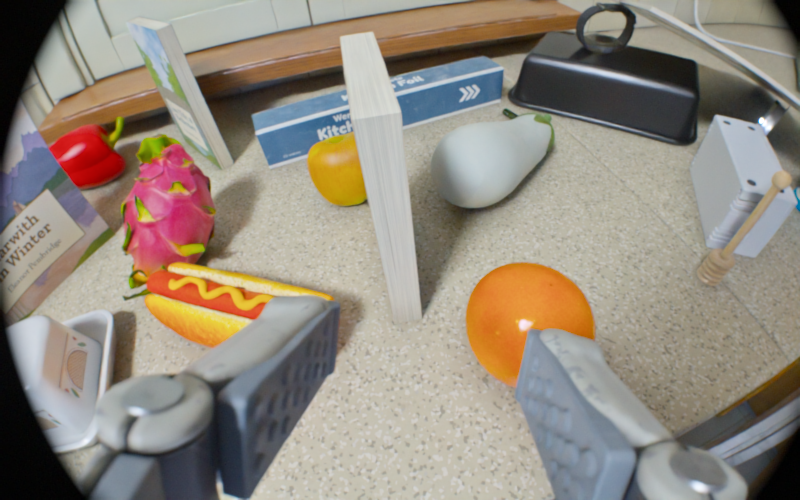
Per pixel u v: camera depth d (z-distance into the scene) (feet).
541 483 0.648
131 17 1.474
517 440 0.704
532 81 1.503
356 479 0.671
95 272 1.061
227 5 1.586
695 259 0.974
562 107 1.499
